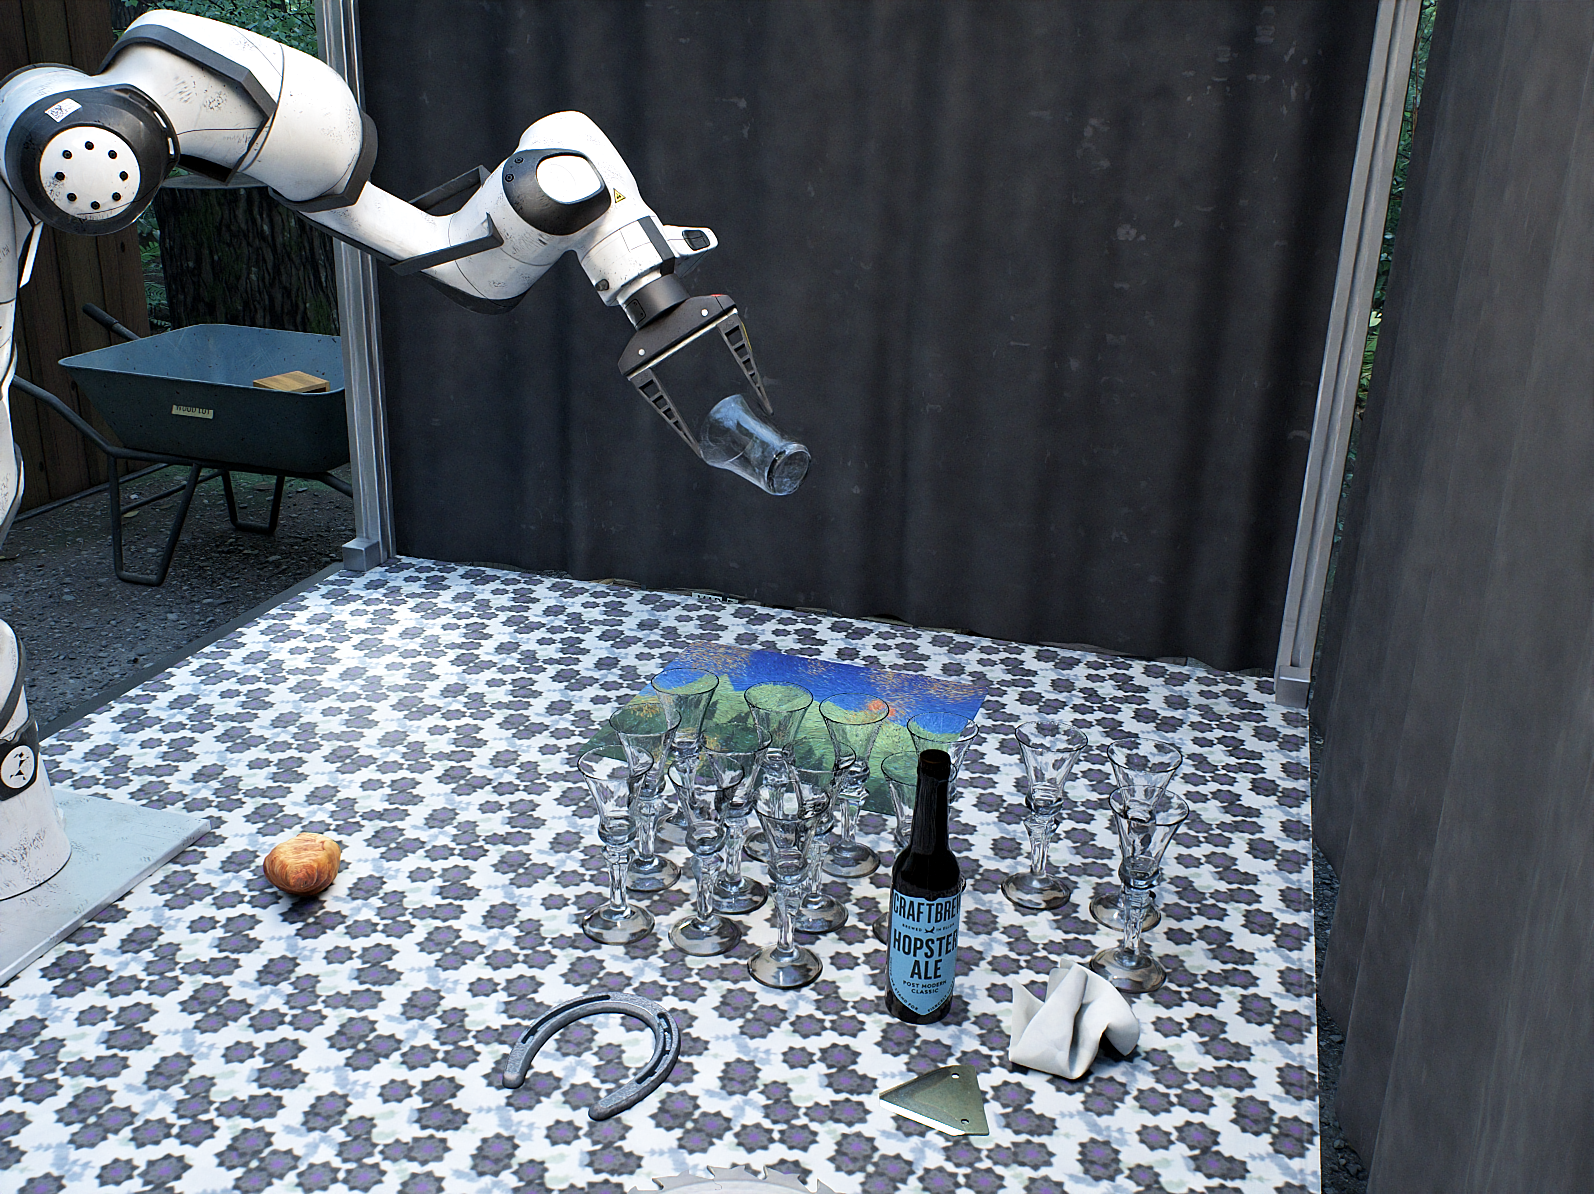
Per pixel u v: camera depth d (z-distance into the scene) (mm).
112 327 4344
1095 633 1936
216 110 1187
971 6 1715
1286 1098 1132
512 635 1921
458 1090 1115
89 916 1303
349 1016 1193
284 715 1689
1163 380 1796
